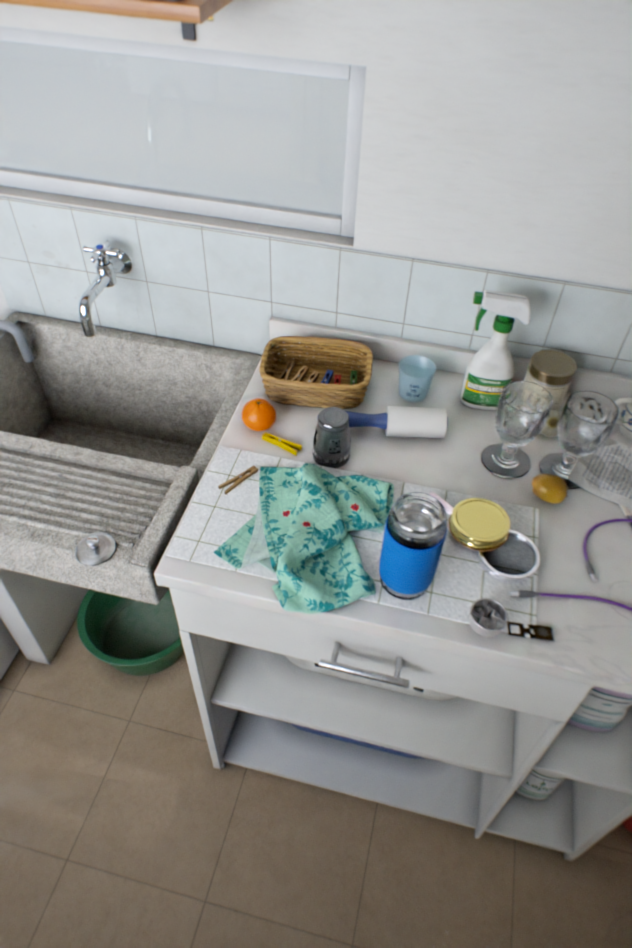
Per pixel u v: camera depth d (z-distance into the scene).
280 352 1.266
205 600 1.016
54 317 1.454
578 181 1.005
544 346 1.216
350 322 1.280
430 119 0.992
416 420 1.126
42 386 1.585
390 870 1.504
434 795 1.552
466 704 1.360
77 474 1.156
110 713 1.729
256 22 0.955
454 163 1.029
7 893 1.453
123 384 1.513
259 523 1.015
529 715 1.228
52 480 1.130
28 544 1.023
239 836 1.542
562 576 0.974
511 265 1.125
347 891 1.474
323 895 1.468
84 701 1.748
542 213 1.051
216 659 1.336
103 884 1.469
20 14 1.024
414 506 0.880
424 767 1.594
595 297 1.126
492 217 1.074
